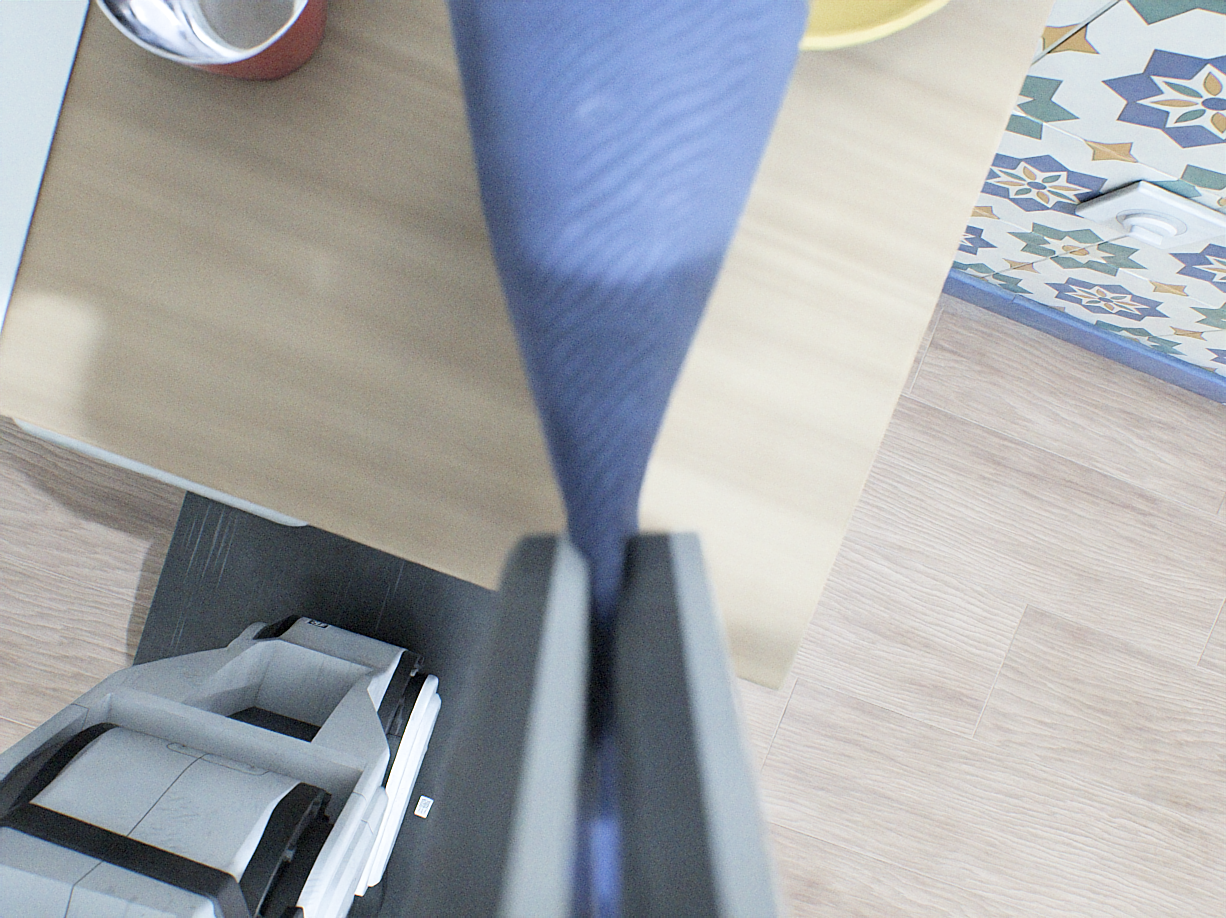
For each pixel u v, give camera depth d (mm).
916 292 280
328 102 267
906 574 1113
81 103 263
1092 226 739
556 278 81
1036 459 1109
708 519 283
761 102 89
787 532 284
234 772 461
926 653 1122
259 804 442
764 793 1126
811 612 287
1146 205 642
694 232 83
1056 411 1106
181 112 265
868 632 1116
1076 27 482
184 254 268
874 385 282
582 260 79
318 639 766
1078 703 1137
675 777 55
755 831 51
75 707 491
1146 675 1139
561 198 80
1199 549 1129
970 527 1112
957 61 275
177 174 266
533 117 81
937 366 1094
